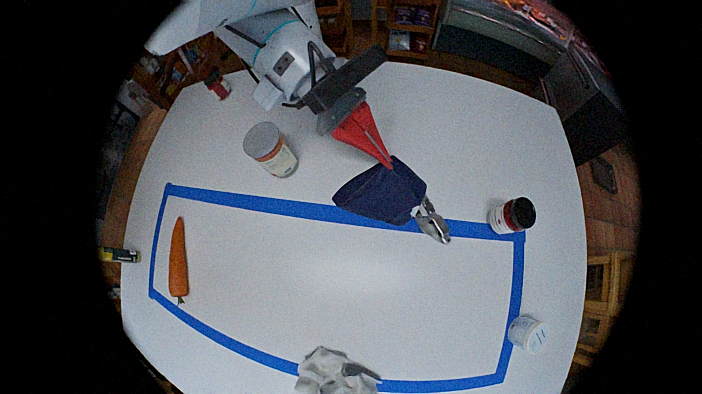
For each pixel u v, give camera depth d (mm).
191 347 314
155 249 388
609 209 1078
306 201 416
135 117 1512
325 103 164
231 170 445
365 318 349
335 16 1219
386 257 381
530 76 1444
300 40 166
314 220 404
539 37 869
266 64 174
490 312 339
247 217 410
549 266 355
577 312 307
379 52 185
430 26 1125
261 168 442
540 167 427
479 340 323
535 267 358
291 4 133
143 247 390
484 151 440
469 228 390
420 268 373
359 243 389
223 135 480
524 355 298
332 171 433
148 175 466
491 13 885
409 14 1037
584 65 504
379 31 1697
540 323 258
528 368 284
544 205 397
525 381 272
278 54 166
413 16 1119
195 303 351
